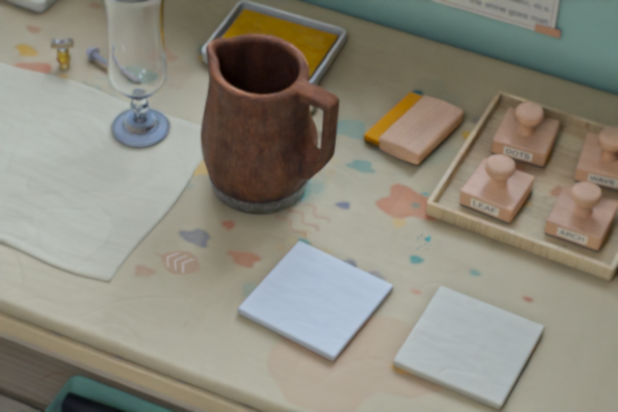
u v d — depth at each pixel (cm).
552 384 159.3
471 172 180.8
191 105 188.6
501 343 161.8
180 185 178.6
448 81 192.9
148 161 181.4
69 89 190.1
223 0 203.4
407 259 171.3
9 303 165.6
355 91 191.1
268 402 157.1
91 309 165.1
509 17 191.8
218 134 168.7
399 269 170.2
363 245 172.7
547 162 182.3
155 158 181.7
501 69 194.7
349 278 167.8
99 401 228.8
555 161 182.4
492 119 187.4
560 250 170.1
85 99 188.8
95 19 200.0
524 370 160.6
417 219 175.7
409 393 158.1
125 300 166.2
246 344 162.2
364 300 165.6
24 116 186.4
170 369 160.2
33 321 165.1
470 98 190.7
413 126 183.5
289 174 170.8
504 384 157.9
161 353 161.1
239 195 172.8
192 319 164.5
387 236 173.7
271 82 174.6
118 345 161.9
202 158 181.9
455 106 186.2
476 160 182.2
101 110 187.5
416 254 171.9
